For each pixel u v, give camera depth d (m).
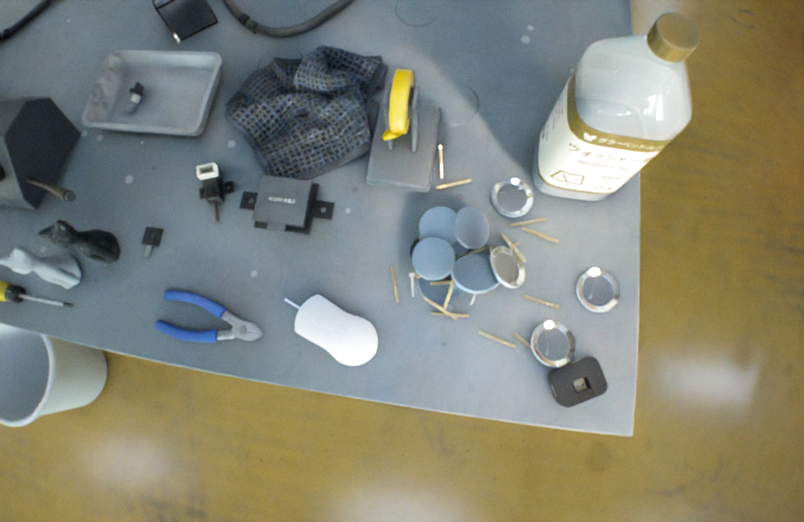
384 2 0.663
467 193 0.578
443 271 0.534
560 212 0.566
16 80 0.673
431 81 0.622
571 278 0.544
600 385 0.497
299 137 0.583
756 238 1.274
